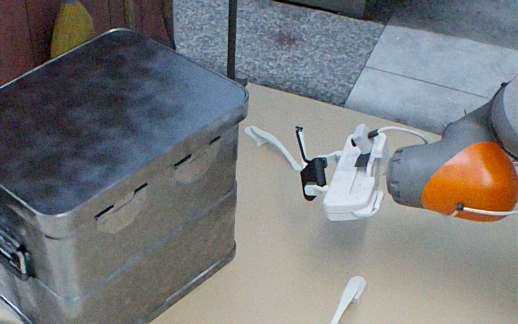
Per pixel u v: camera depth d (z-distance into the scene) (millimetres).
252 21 3456
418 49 3289
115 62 1280
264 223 1521
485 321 1352
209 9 3534
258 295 1406
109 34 1338
